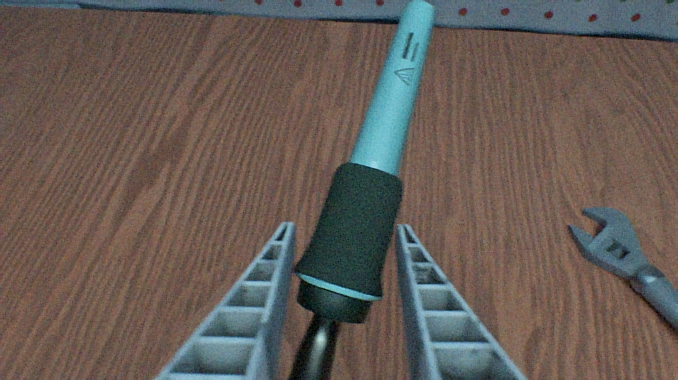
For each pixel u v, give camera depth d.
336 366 0.349
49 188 0.459
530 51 0.567
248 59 0.572
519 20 0.585
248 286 0.135
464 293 0.381
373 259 0.156
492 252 0.403
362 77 0.546
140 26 0.621
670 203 0.428
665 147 0.469
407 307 0.136
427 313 0.123
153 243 0.418
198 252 0.411
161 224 0.430
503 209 0.429
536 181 0.448
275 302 0.128
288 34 0.600
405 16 0.169
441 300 0.136
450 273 0.392
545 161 0.462
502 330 0.362
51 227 0.431
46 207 0.445
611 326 0.361
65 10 0.651
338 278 0.151
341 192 0.158
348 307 0.154
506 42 0.578
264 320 0.120
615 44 0.571
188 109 0.521
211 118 0.512
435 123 0.498
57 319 0.377
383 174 0.158
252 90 0.537
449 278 0.389
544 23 0.581
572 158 0.464
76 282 0.396
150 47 0.593
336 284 0.150
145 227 0.428
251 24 0.616
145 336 0.367
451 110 0.509
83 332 0.370
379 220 0.156
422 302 0.136
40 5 2.135
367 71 0.552
